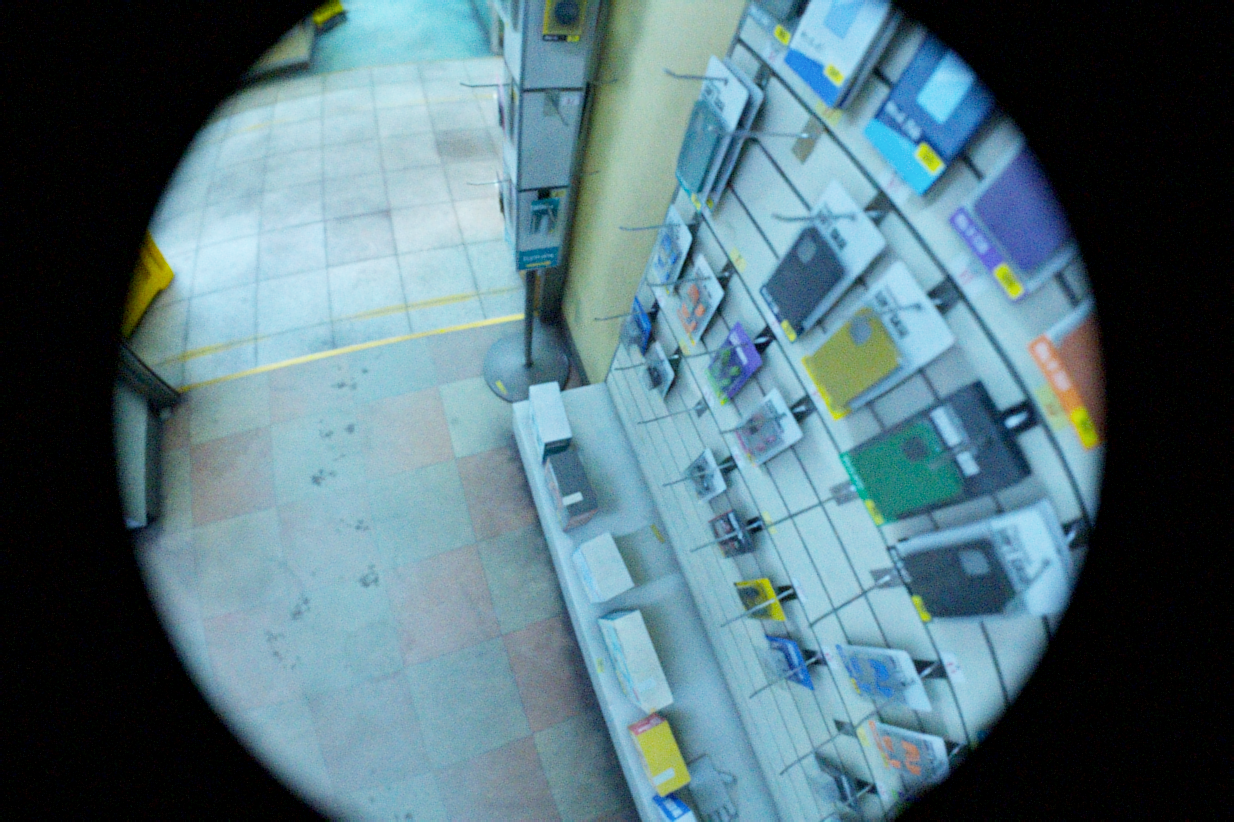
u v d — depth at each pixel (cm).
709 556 101.8
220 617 114.9
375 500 140.5
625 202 101.8
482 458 153.7
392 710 116.0
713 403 84.0
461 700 121.0
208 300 157.5
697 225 74.2
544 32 62.1
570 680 129.3
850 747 66.3
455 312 177.3
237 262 167.4
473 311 179.1
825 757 73.7
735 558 90.5
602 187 111.7
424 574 134.1
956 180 34.8
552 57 67.7
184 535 121.6
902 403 46.6
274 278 167.7
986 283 35.0
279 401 147.3
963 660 44.1
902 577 46.1
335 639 120.7
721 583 99.2
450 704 119.9
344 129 213.7
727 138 54.4
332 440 145.7
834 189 44.0
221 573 120.3
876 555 54.8
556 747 120.3
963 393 34.8
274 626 118.1
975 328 37.1
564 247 147.9
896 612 53.1
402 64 249.6
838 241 45.8
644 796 95.3
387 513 139.5
